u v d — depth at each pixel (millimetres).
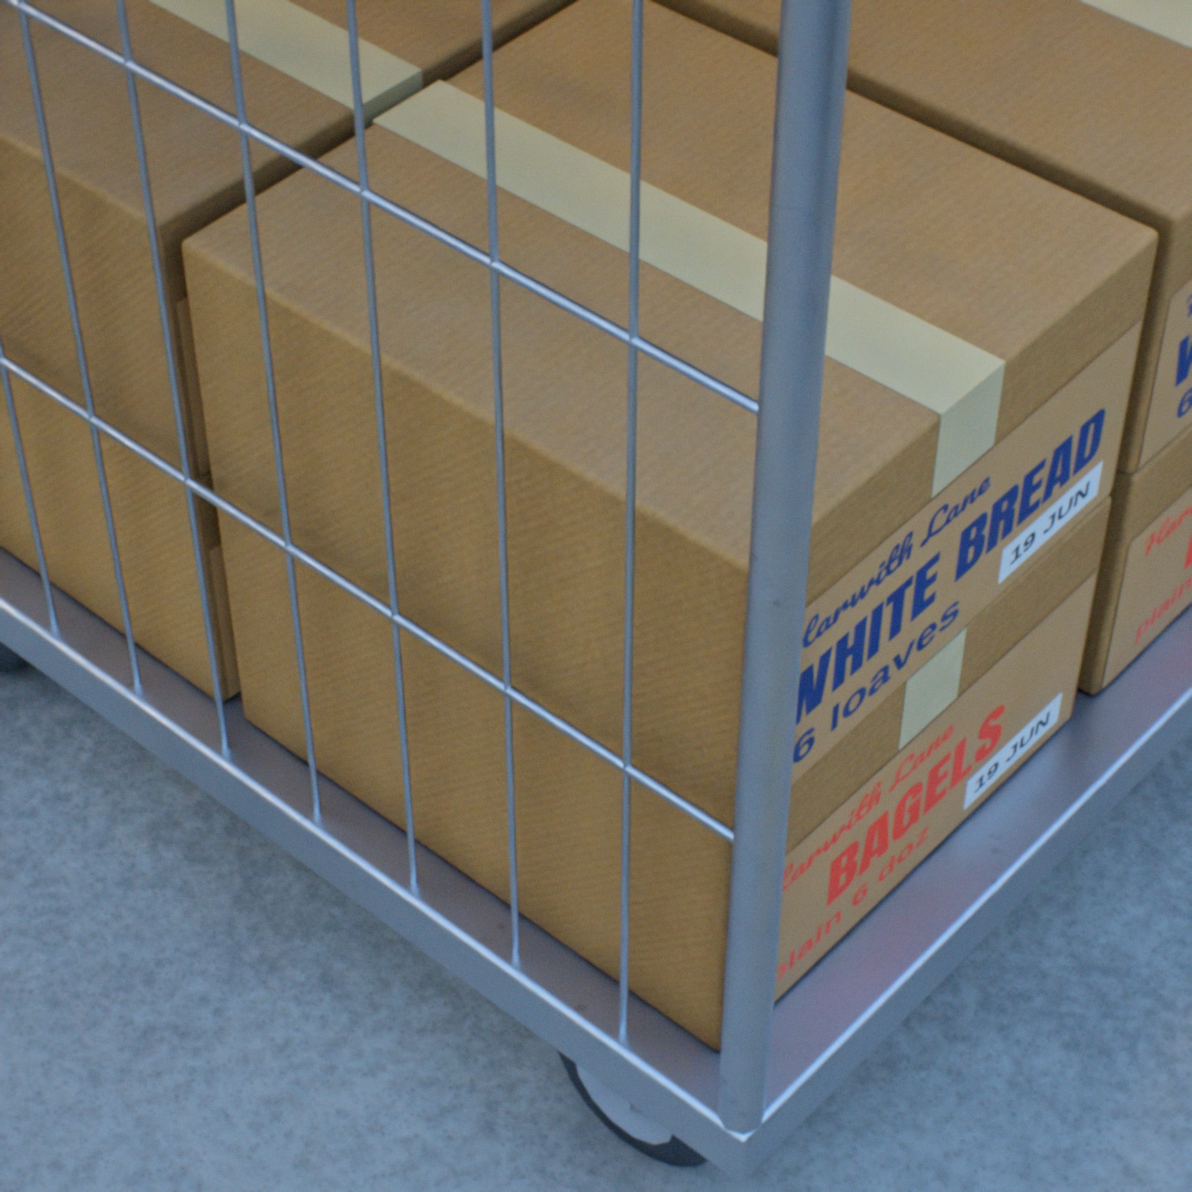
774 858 1158
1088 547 1395
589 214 1281
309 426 1277
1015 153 1330
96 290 1351
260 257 1189
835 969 1374
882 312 1225
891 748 1315
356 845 1436
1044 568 1360
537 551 1200
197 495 1402
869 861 1364
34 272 1387
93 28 1404
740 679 1147
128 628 1493
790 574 1037
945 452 1194
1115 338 1291
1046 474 1302
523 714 1285
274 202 1289
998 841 1437
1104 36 1398
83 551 1528
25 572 1593
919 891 1412
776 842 1150
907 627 1255
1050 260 1254
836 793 1288
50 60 1382
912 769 1349
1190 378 1393
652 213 1281
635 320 1025
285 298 1234
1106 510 1390
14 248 1388
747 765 1117
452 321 1221
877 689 1262
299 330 1236
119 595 1474
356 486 1277
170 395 1356
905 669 1278
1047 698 1456
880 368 1195
